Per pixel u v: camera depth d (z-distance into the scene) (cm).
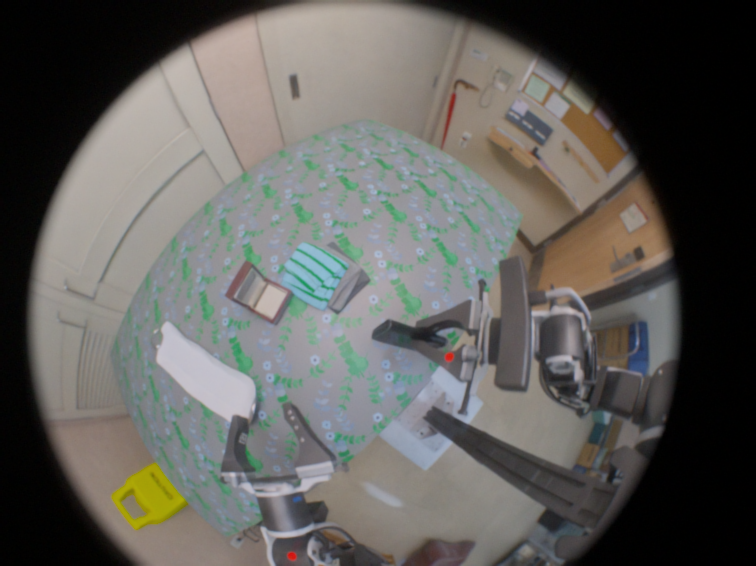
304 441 17.2
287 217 41.3
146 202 25.9
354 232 40.7
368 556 11.6
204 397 31.1
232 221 41.1
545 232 102.1
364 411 33.9
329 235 40.4
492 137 62.6
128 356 32.7
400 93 54.5
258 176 44.8
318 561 7.5
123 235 24.6
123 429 42.8
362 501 92.4
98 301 23.2
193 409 32.1
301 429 18.1
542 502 7.8
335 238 40.2
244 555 38.5
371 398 34.4
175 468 27.5
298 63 17.6
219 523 24.5
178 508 34.3
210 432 31.3
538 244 117.2
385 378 35.2
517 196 102.5
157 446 28.2
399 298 38.1
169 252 39.5
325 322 36.8
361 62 24.7
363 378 35.1
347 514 89.5
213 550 28.0
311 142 48.9
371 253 39.7
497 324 16.4
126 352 32.8
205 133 25.2
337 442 32.6
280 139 48.3
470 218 43.4
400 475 97.1
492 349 16.2
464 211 43.8
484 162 101.3
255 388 31.1
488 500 88.7
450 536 80.9
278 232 40.4
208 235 40.4
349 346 36.1
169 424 30.4
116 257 25.7
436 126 98.6
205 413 32.2
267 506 11.7
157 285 37.4
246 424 20.6
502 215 45.0
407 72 37.0
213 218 41.5
